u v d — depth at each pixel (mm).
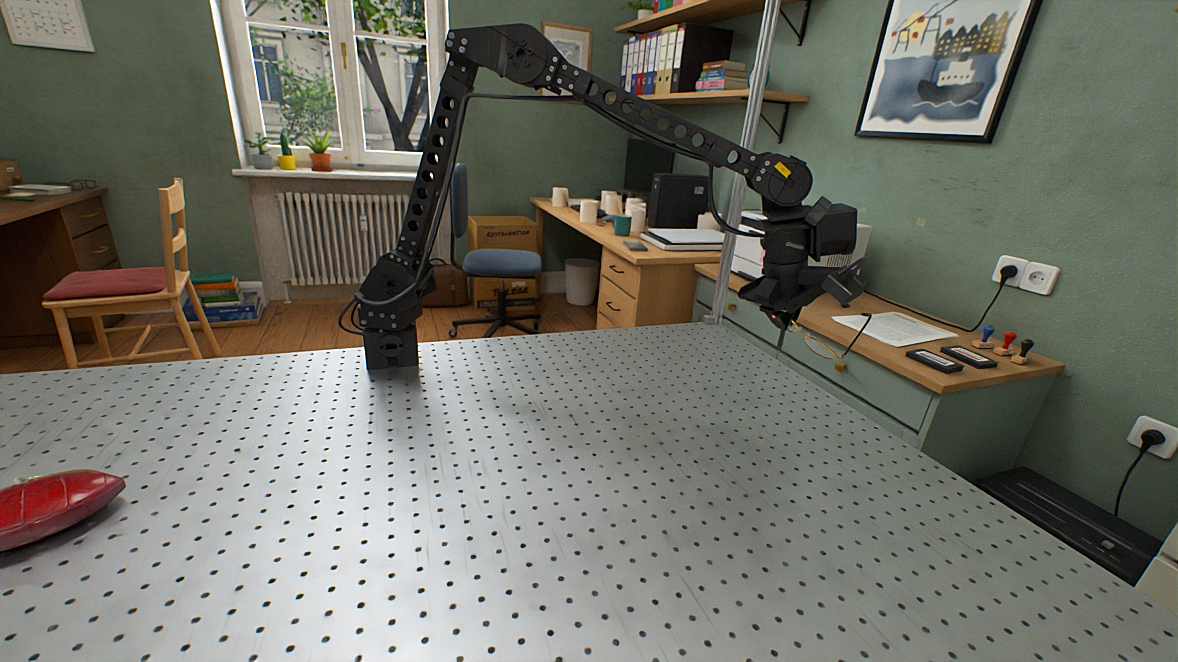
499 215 3551
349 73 3061
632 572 494
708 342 1058
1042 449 1460
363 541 507
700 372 921
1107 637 466
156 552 476
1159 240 1208
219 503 539
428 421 711
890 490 643
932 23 1642
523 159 3464
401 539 511
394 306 805
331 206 3161
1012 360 1354
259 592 445
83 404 689
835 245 699
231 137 2835
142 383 749
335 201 3250
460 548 506
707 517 573
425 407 748
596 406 782
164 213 1977
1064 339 1392
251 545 493
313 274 3367
